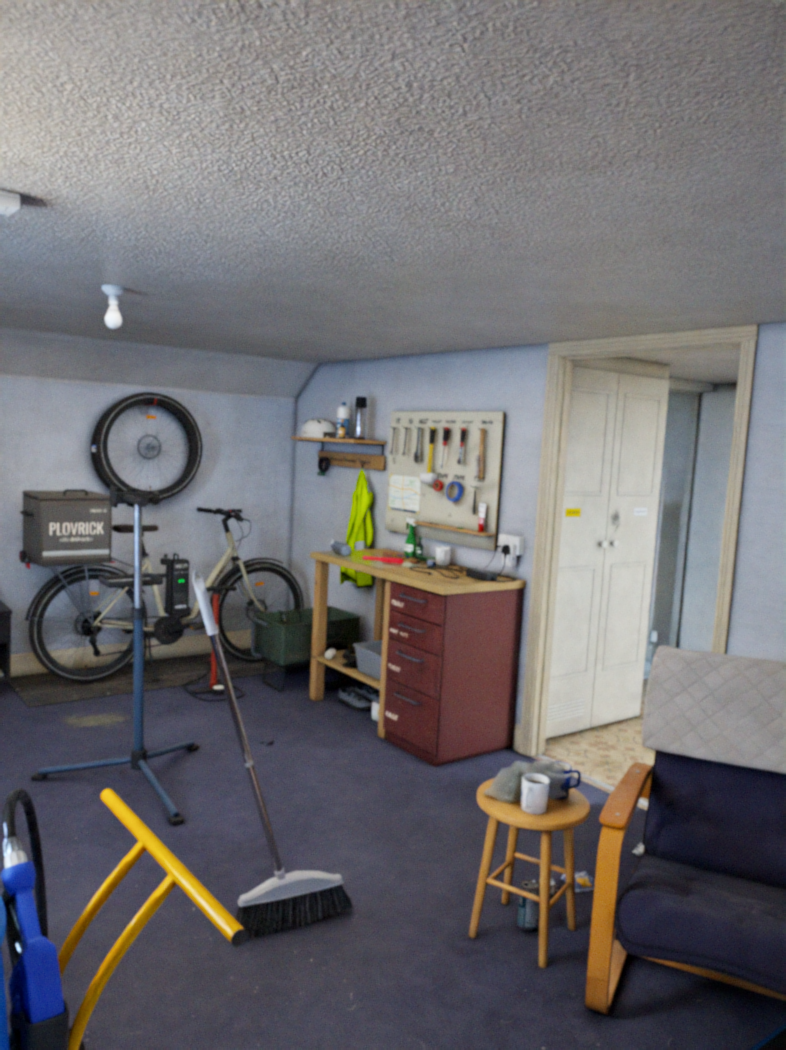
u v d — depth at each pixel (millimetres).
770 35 988
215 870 2880
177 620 5108
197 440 5326
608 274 2355
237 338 4404
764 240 1906
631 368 4406
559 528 4023
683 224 1809
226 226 2033
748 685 2526
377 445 5100
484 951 2496
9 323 4259
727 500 3197
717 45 1018
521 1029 2169
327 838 3151
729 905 2148
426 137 1374
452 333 3770
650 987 2368
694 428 5658
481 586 3909
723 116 1228
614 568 4493
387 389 5001
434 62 1102
